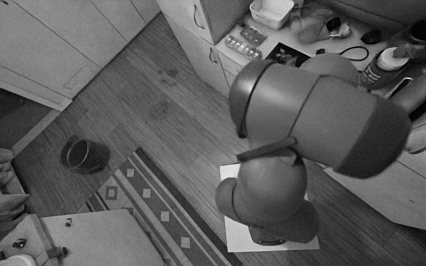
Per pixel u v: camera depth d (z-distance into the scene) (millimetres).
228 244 806
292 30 1078
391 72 760
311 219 446
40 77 2160
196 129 2014
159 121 2147
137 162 2049
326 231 1497
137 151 2090
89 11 2108
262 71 262
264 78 260
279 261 1508
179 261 1666
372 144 205
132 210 1901
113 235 1432
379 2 896
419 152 611
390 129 202
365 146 207
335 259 1435
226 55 1129
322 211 1543
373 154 207
